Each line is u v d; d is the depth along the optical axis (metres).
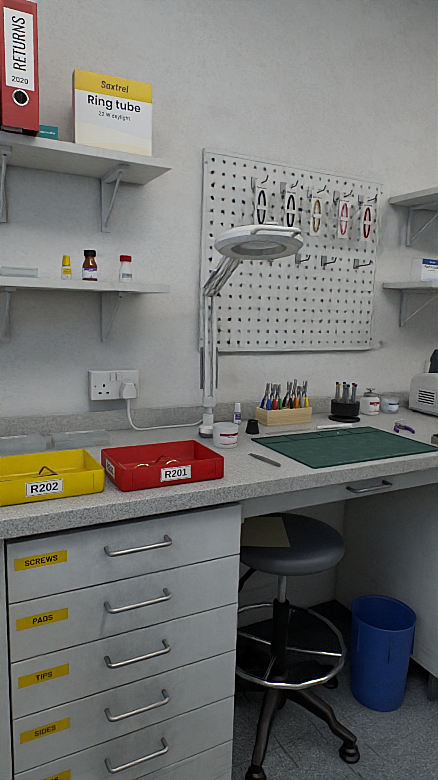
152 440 1.487
